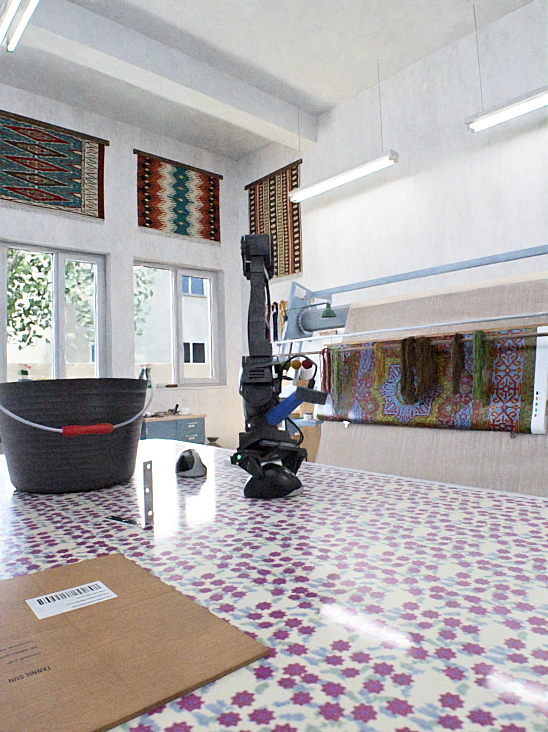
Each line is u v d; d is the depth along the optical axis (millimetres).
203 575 532
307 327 4569
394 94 4382
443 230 4042
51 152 4565
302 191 4793
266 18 3632
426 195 4156
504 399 2835
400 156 4346
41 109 4518
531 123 3488
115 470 998
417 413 3227
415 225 4241
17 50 3843
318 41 3914
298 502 843
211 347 5958
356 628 407
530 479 2624
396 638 388
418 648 372
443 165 4031
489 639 378
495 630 392
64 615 431
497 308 3141
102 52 3526
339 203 4889
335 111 4916
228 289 5967
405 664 351
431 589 477
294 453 943
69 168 4681
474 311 3258
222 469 1178
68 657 362
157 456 1410
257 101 4564
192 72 4071
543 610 420
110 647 377
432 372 3150
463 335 3136
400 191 4352
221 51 4009
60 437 925
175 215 5489
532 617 409
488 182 3745
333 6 3518
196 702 314
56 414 918
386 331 3592
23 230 4390
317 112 5030
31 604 453
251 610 447
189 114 4994
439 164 4059
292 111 4882
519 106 3222
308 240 5215
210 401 5726
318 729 285
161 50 3870
